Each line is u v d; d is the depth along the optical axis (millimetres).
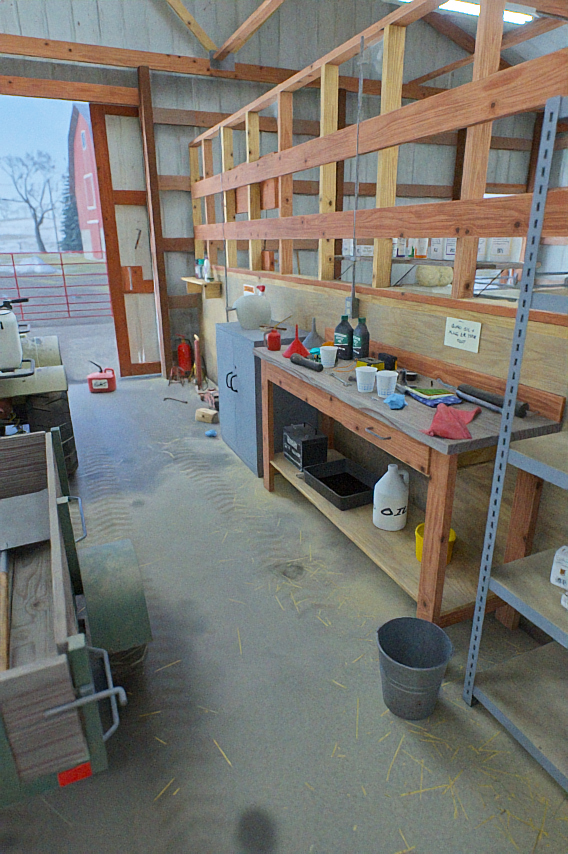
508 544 2068
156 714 1765
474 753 1621
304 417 3497
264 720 1739
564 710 1648
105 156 5254
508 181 7261
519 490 1977
